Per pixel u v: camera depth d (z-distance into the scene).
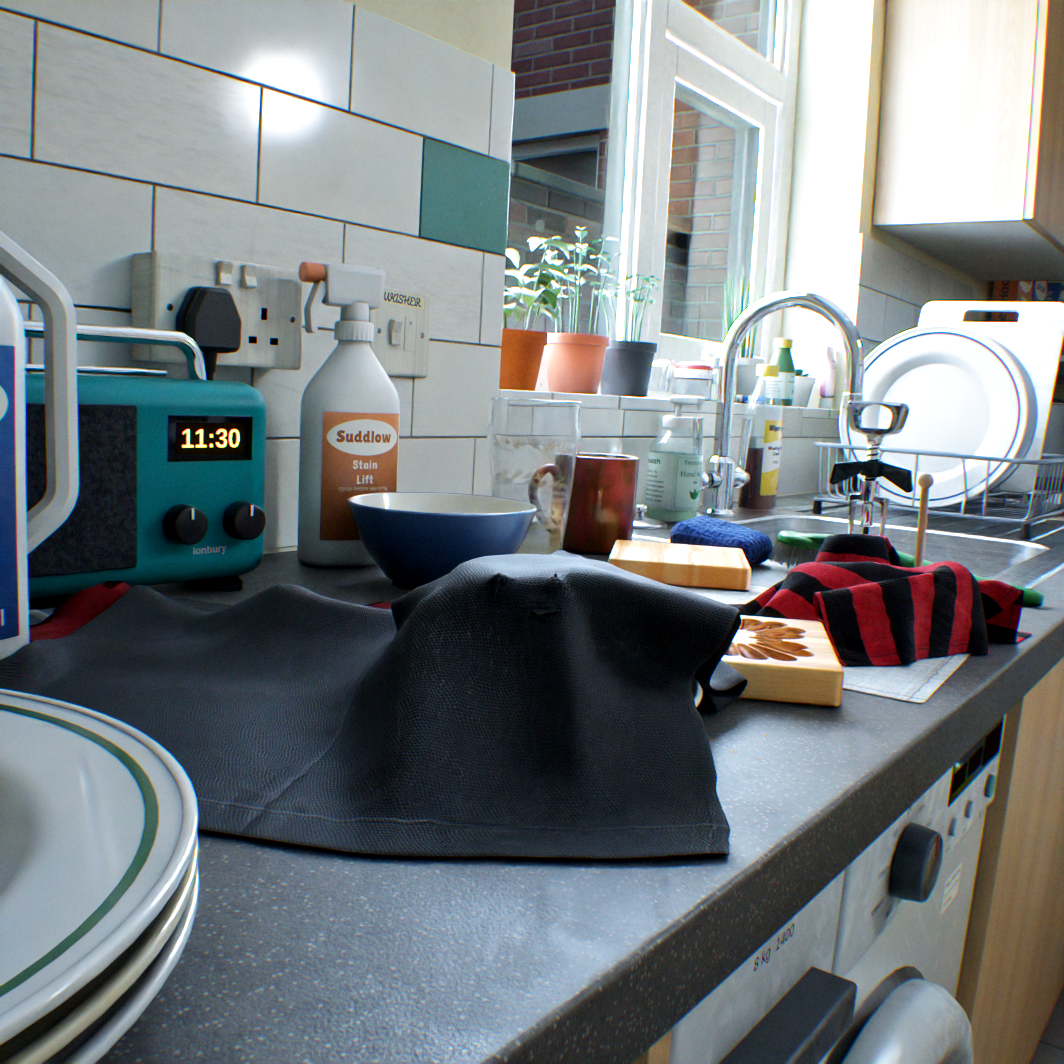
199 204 0.811
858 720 0.505
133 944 0.213
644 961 0.282
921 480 0.795
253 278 0.814
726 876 0.330
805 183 2.008
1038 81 1.779
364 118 0.939
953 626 0.641
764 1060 0.449
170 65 0.772
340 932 0.284
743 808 0.388
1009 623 0.689
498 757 0.388
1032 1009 1.289
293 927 0.285
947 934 0.829
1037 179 1.809
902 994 0.675
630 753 0.398
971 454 1.405
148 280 0.758
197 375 0.723
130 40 0.742
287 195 0.879
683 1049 0.413
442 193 1.028
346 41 0.904
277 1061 0.225
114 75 0.737
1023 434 1.347
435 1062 0.229
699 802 0.383
